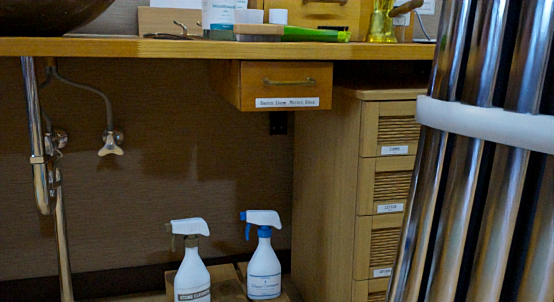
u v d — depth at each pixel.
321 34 1.062
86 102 1.332
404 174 1.075
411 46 0.996
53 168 1.122
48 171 1.064
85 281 1.436
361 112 1.024
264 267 1.153
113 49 0.835
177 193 1.463
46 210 1.075
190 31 1.239
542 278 0.414
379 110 1.015
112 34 1.312
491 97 0.442
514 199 0.428
